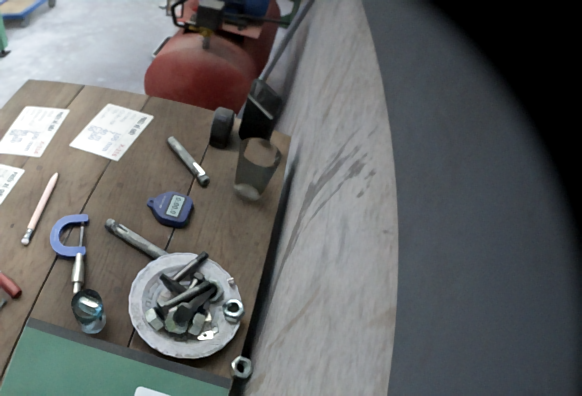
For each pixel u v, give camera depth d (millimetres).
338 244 318
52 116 712
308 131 641
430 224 124
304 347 338
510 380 65
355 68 357
